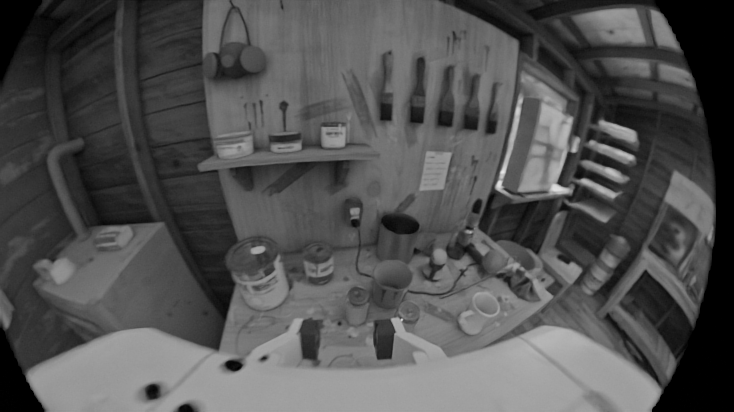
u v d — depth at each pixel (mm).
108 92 364
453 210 877
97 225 548
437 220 883
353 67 508
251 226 693
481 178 822
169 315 522
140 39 329
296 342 78
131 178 556
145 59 376
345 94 544
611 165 1062
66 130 312
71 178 380
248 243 559
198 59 451
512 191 809
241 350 407
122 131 460
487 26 475
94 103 351
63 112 269
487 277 621
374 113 591
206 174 652
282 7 374
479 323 423
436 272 648
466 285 630
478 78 560
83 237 398
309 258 604
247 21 374
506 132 751
